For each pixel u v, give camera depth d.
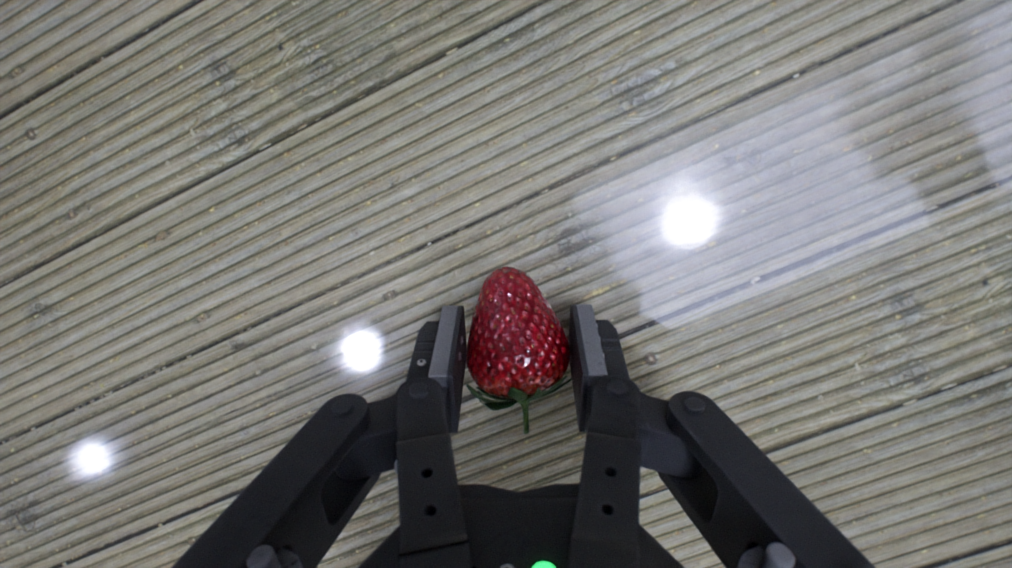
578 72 0.186
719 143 0.183
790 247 0.184
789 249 0.184
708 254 0.188
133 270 0.215
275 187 0.204
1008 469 0.183
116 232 0.214
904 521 0.189
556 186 0.191
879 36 0.174
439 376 0.147
